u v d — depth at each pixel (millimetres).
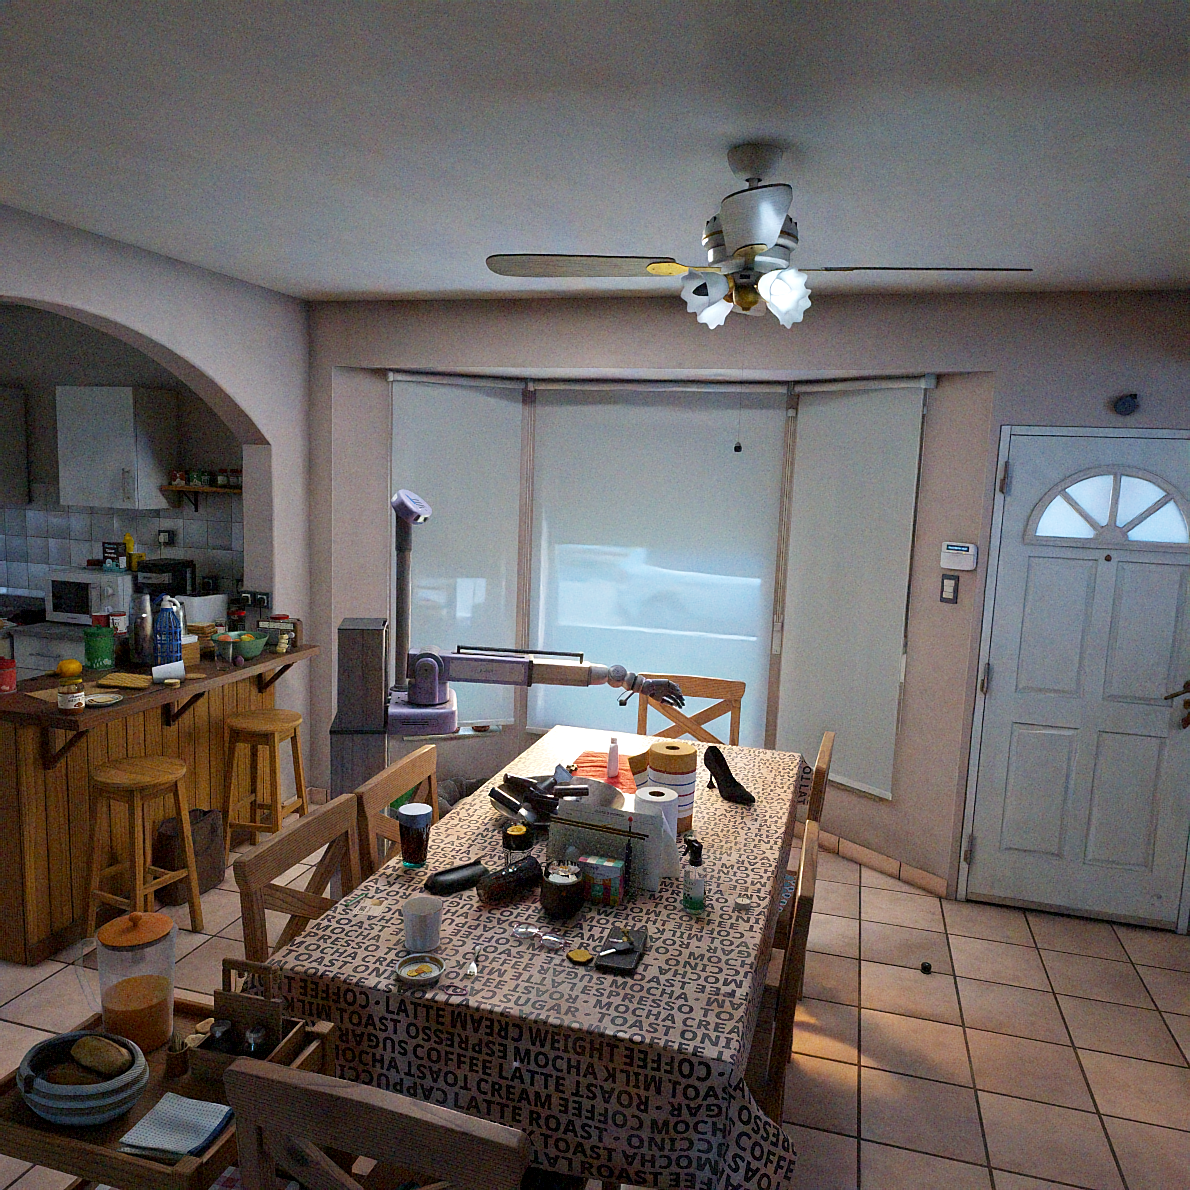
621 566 4892
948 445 3979
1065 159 2200
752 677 4770
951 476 3977
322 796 4923
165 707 3852
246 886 2082
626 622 4920
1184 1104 2790
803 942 2026
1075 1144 2603
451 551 4904
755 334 4044
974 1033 3109
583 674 3259
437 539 4871
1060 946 3717
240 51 1781
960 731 4009
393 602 4842
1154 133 2019
